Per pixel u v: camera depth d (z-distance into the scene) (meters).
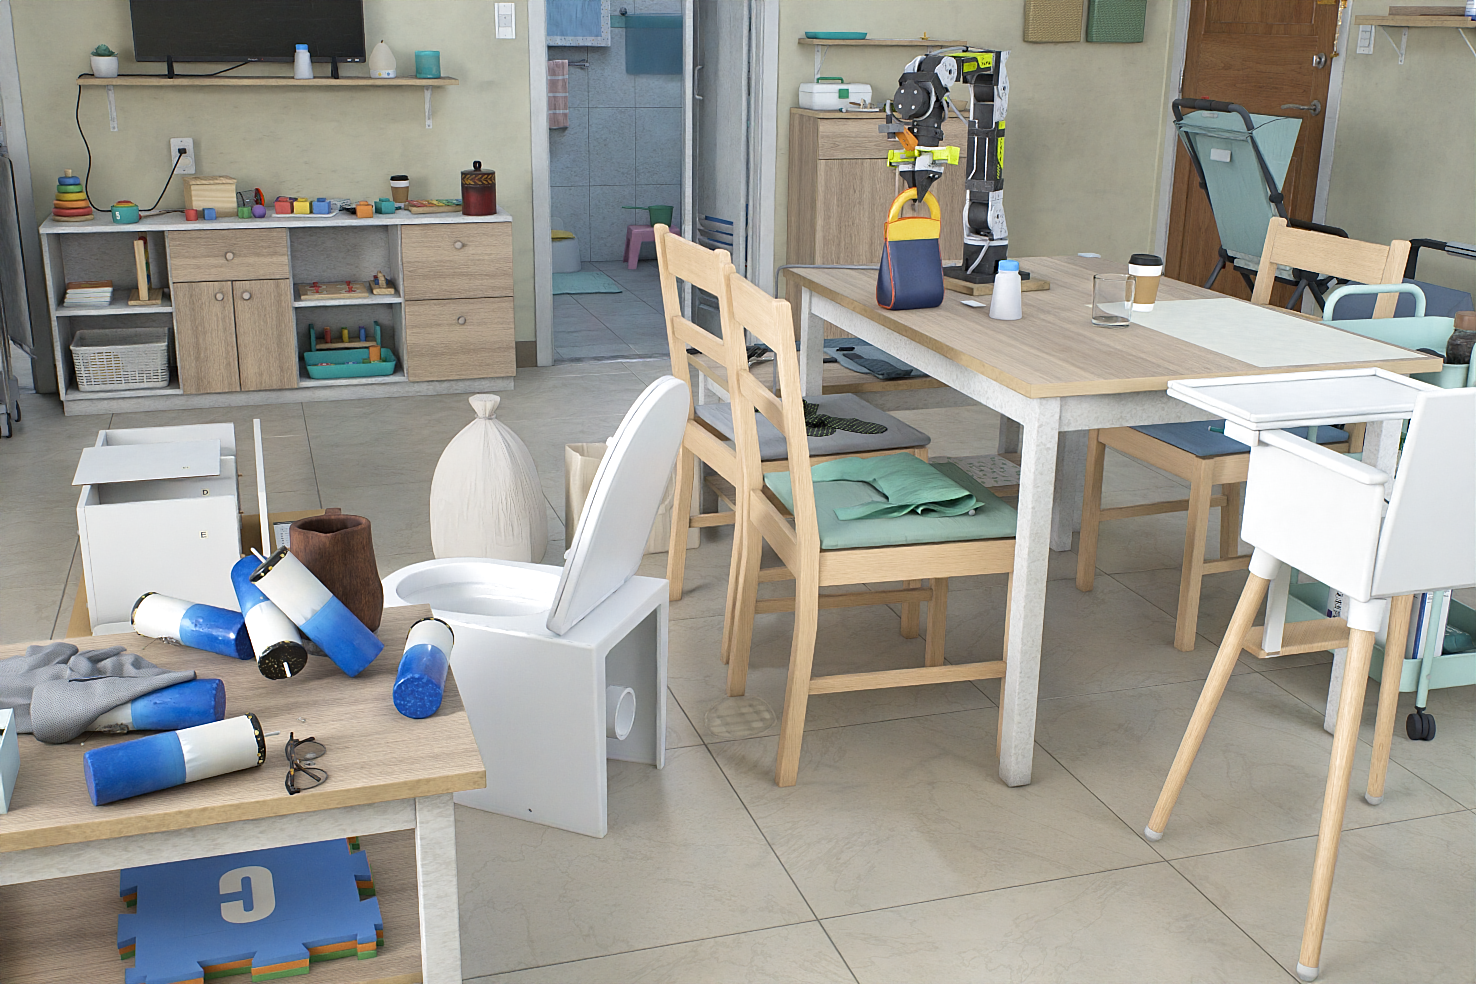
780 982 2.158
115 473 3.449
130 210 4.900
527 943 2.239
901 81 2.935
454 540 3.609
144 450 3.629
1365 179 5.198
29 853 1.704
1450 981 2.184
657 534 3.822
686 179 5.911
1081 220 6.345
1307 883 2.426
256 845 1.782
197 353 5.052
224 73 5.200
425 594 2.736
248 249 5.006
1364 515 2.075
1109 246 6.420
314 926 1.976
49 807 1.698
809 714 2.981
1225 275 5.991
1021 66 6.068
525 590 2.743
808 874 2.429
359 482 4.381
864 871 2.440
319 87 5.304
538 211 5.644
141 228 4.880
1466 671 2.935
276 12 5.070
